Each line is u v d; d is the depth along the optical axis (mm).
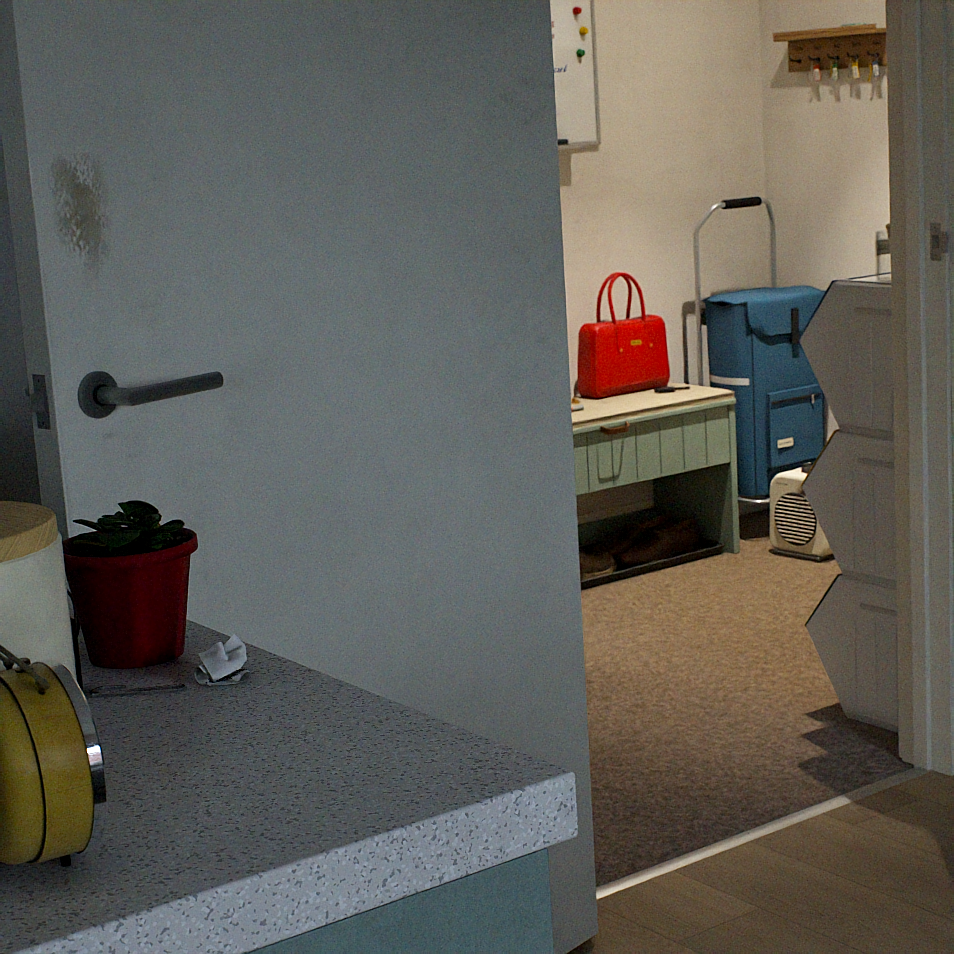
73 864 966
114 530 1342
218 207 2159
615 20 5232
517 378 2626
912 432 3407
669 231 5448
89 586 1294
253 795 1049
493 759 1083
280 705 1208
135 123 2053
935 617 3451
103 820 935
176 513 2145
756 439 5322
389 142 2380
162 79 2078
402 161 2402
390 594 2449
